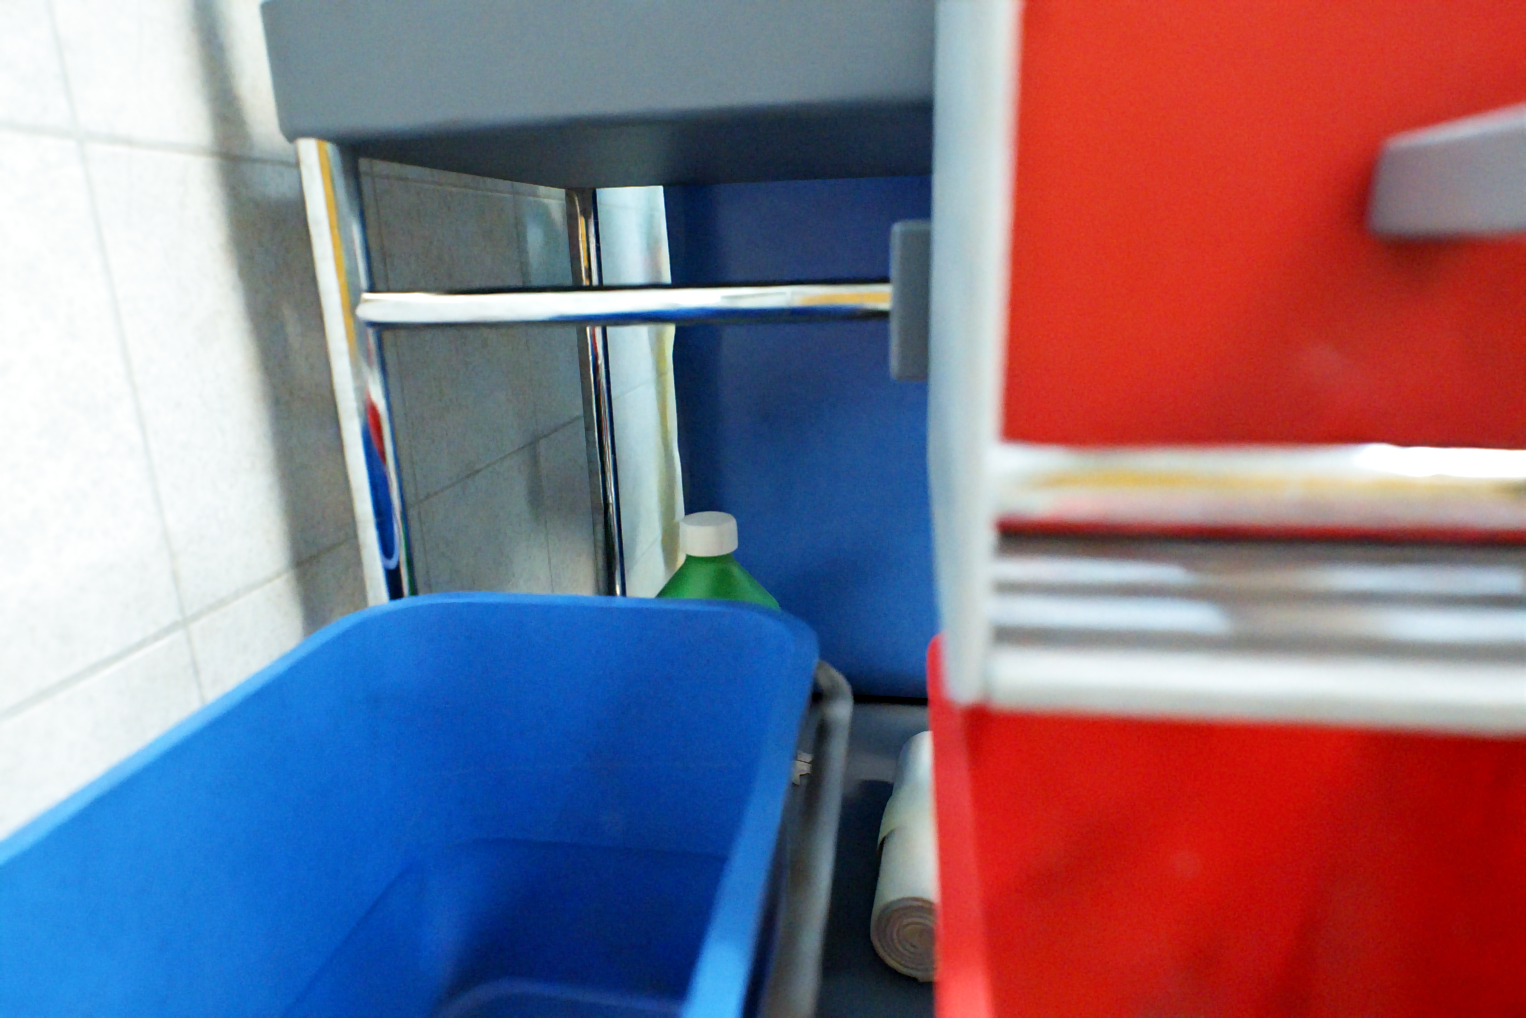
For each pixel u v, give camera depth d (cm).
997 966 40.4
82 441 35.1
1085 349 21.6
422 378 59.5
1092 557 23.2
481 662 42.5
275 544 45.9
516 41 35.5
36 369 33.2
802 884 26.4
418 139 38.2
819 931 24.9
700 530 50.6
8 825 32.4
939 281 23.9
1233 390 21.3
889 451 74.9
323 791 37.2
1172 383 21.5
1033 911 40.5
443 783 43.4
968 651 16.2
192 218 40.3
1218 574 20.6
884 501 76.2
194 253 40.4
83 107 34.9
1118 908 40.0
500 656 42.2
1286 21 19.2
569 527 85.8
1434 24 18.8
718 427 76.9
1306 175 19.9
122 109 36.6
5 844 25.0
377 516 42.8
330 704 37.9
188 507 40.3
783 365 74.3
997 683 16.3
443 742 43.0
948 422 17.2
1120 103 20.1
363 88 37.0
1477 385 20.5
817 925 25.0
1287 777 37.6
